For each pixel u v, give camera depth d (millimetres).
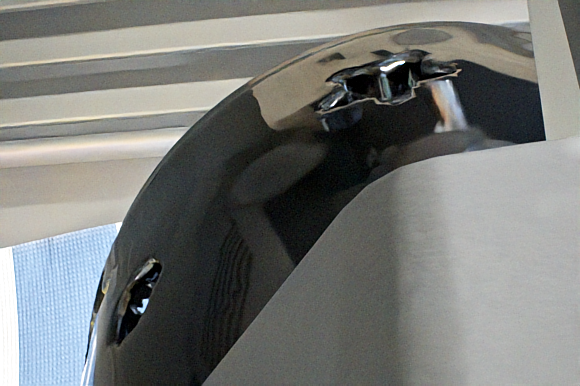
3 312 390
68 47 382
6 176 400
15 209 398
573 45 74
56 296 387
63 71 399
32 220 396
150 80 394
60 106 378
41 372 384
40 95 399
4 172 401
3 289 392
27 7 388
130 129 392
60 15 403
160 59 394
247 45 373
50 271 389
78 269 387
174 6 397
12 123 380
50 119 378
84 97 378
